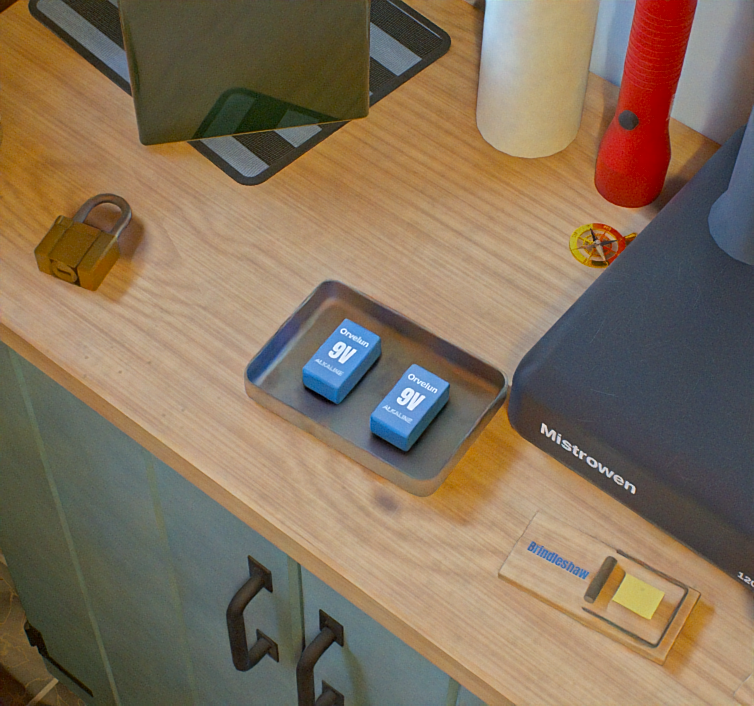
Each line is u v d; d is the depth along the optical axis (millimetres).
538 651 846
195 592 1151
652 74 933
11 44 1095
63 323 962
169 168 1034
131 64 981
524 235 1007
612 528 889
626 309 882
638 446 836
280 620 1069
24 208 1012
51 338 956
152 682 1407
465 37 1107
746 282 894
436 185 1029
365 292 979
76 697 1779
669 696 833
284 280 984
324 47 998
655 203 1024
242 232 1005
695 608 862
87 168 1032
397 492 900
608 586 861
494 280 986
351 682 1057
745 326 877
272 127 1048
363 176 1033
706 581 871
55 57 1089
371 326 962
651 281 893
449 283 984
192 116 1025
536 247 1002
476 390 937
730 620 858
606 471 862
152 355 950
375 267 991
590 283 986
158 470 1031
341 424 922
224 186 1026
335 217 1013
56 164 1034
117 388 936
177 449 915
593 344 868
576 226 1012
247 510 902
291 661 1111
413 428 900
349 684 1063
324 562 877
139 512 1114
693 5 896
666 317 879
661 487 837
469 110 1067
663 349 867
